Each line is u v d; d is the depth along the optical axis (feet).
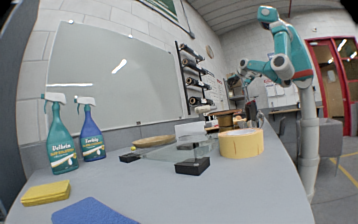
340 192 1.330
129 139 2.457
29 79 0.932
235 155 0.851
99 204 0.384
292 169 0.452
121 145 2.297
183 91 4.222
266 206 0.308
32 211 0.256
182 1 5.549
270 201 0.322
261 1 5.204
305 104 1.267
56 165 0.860
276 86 8.390
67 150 0.995
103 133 2.027
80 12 1.425
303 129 1.353
